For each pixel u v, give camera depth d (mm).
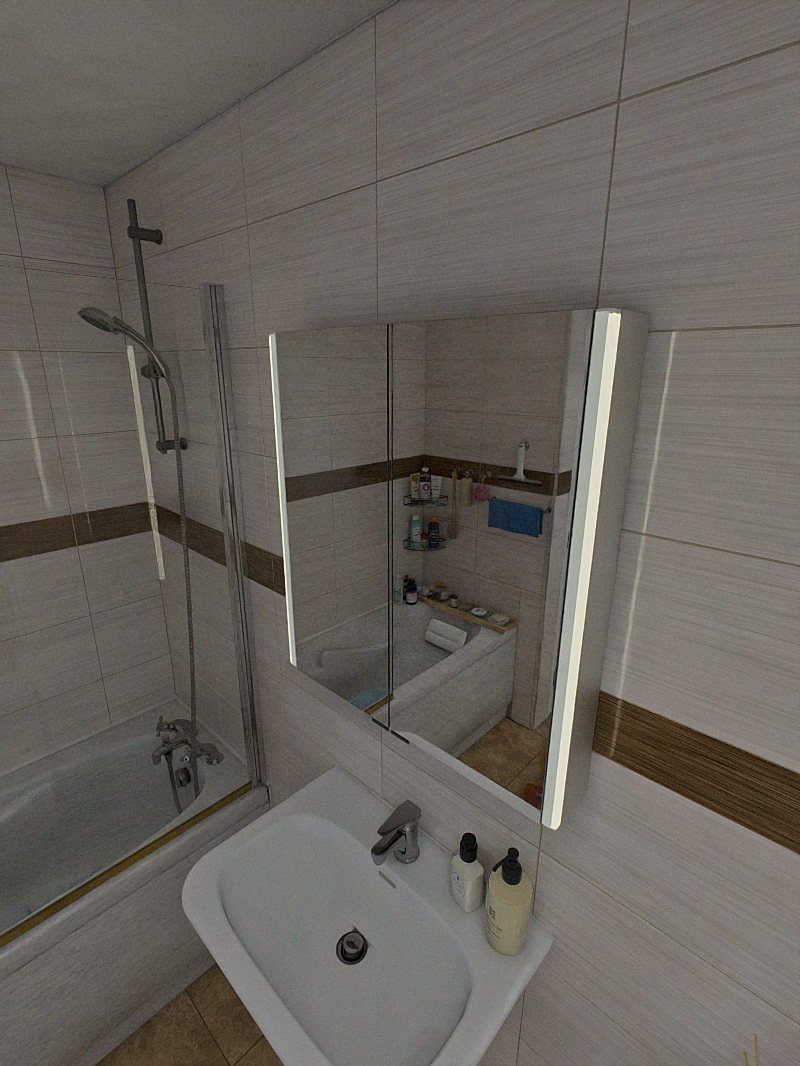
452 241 782
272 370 989
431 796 1098
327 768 1374
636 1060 872
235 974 870
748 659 625
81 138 1228
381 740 1182
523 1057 1073
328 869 1145
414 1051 839
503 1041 1107
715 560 627
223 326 1249
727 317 568
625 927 830
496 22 670
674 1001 797
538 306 712
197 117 1122
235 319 1225
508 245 723
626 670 736
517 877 875
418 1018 893
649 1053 850
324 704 1317
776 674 608
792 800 625
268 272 1102
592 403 584
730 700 649
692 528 637
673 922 770
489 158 715
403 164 813
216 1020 1533
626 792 777
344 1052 850
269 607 1406
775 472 568
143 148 1283
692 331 593
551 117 649
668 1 545
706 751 683
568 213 659
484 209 736
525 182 688
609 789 797
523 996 1034
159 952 1473
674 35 548
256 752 1615
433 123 763
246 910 1054
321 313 1015
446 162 761
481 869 967
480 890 968
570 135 638
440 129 757
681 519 644
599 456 594
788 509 567
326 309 1003
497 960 892
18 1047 1233
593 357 573
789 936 661
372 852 1008
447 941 946
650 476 658
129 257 1539
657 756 731
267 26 822
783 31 491
